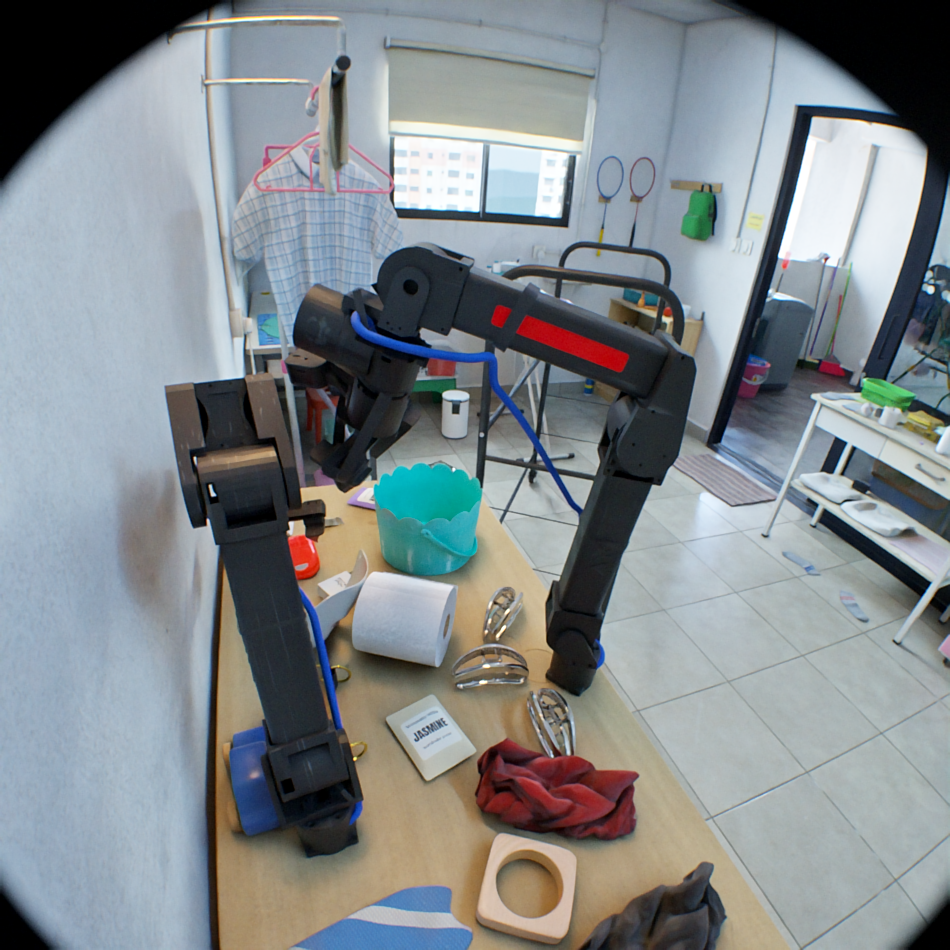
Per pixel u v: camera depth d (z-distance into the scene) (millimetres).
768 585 2314
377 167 1185
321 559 888
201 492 386
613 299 3871
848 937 1106
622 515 529
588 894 480
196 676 609
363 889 471
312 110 1246
